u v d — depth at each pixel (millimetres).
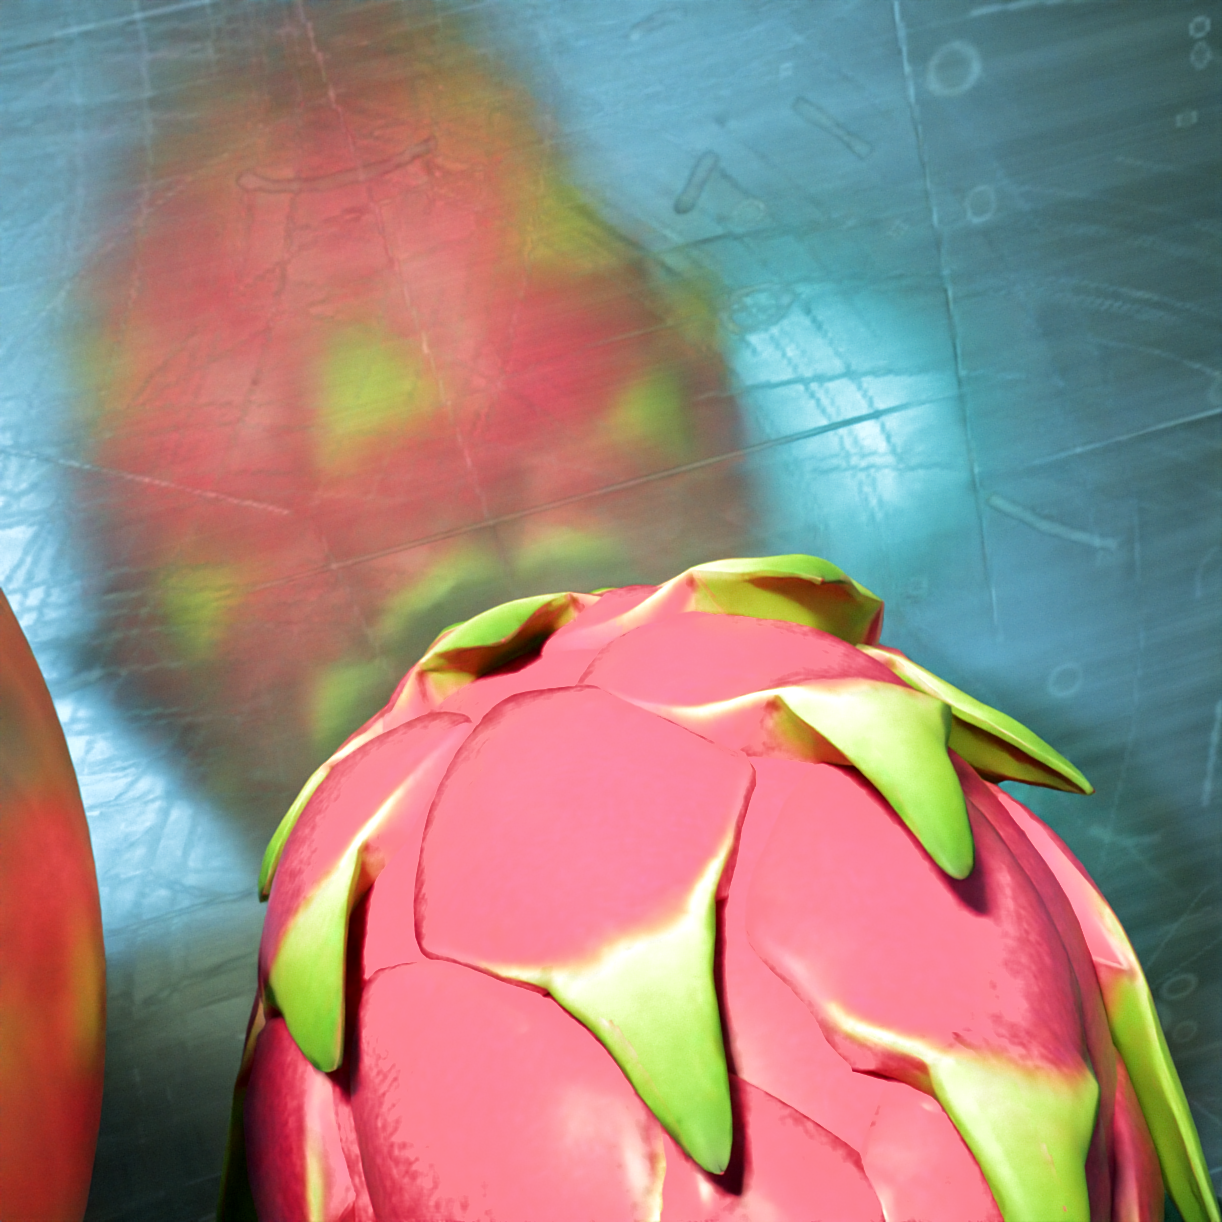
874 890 301
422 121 342
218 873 375
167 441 348
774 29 351
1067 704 407
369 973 315
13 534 347
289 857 330
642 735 313
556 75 345
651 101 350
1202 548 404
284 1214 314
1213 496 401
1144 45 368
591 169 351
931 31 358
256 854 376
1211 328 389
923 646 396
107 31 326
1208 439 396
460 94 342
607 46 345
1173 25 368
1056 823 415
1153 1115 332
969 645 398
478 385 358
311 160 339
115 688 360
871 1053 292
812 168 360
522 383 360
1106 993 336
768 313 367
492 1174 292
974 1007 295
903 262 370
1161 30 368
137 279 339
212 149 335
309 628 365
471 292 353
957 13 358
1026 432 387
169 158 334
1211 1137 450
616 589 351
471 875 306
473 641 336
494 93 343
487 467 363
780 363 370
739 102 354
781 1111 292
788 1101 293
